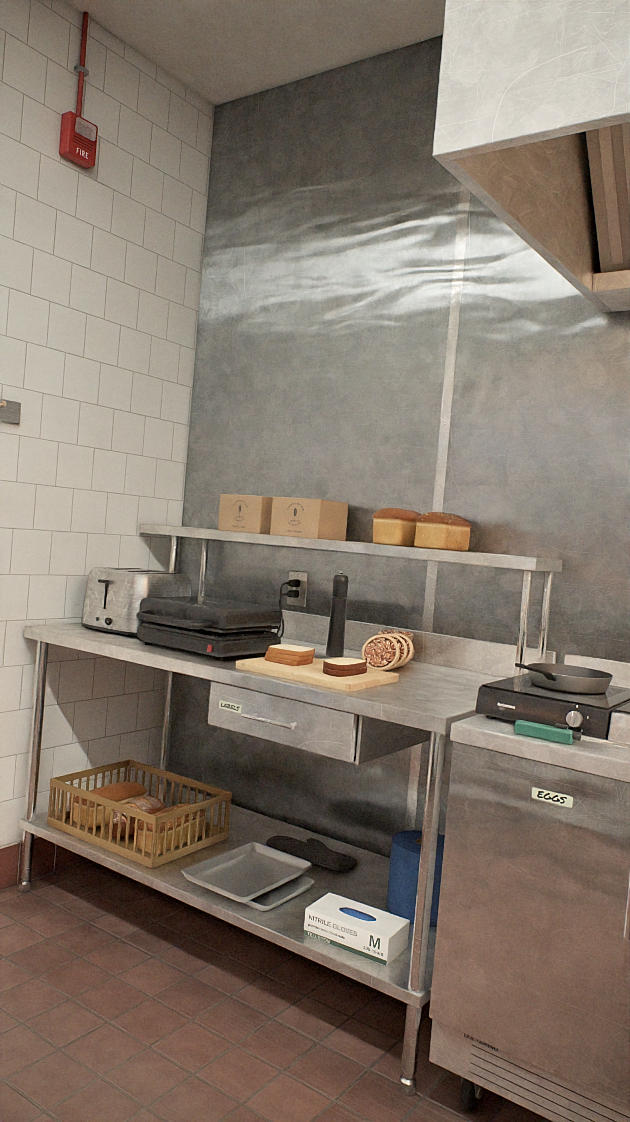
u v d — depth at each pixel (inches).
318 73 119.15
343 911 85.63
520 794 68.26
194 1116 71.36
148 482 126.12
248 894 91.03
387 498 110.51
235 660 95.20
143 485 125.34
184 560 131.97
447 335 105.98
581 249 83.85
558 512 96.99
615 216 83.46
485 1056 70.45
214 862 97.96
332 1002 90.54
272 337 122.70
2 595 107.08
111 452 119.77
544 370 98.42
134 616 106.74
